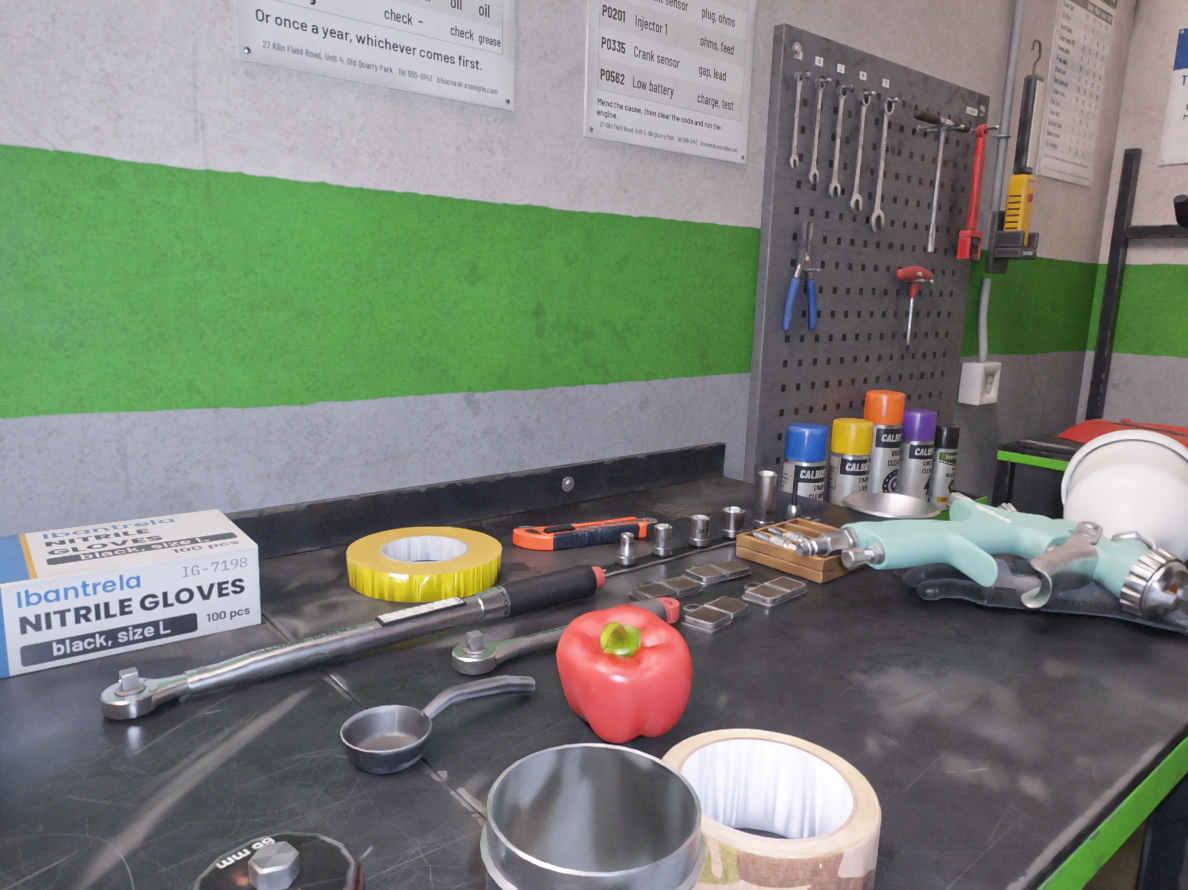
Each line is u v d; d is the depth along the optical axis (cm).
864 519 92.7
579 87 98.4
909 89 138.2
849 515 95.4
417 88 85.0
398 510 90.2
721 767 42.4
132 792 44.8
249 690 56.1
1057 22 171.3
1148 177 197.1
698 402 120.6
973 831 43.8
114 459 73.1
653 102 105.5
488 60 89.7
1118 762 50.7
